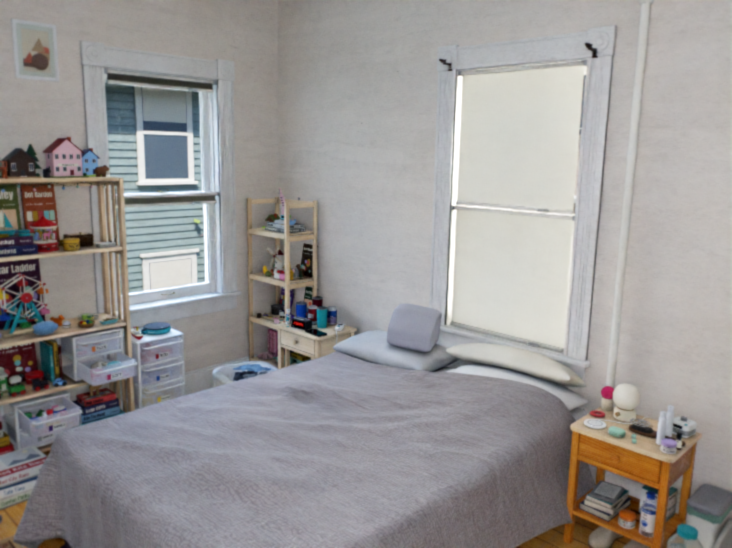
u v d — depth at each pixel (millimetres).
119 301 3732
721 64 2630
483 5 3376
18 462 3187
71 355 3569
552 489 2784
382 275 4127
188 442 2660
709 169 2708
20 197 3513
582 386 3174
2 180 3118
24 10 3398
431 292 3828
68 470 2591
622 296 2999
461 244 3681
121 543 2264
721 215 2696
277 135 4698
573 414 3066
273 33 4547
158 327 3925
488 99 3439
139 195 3998
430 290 3832
